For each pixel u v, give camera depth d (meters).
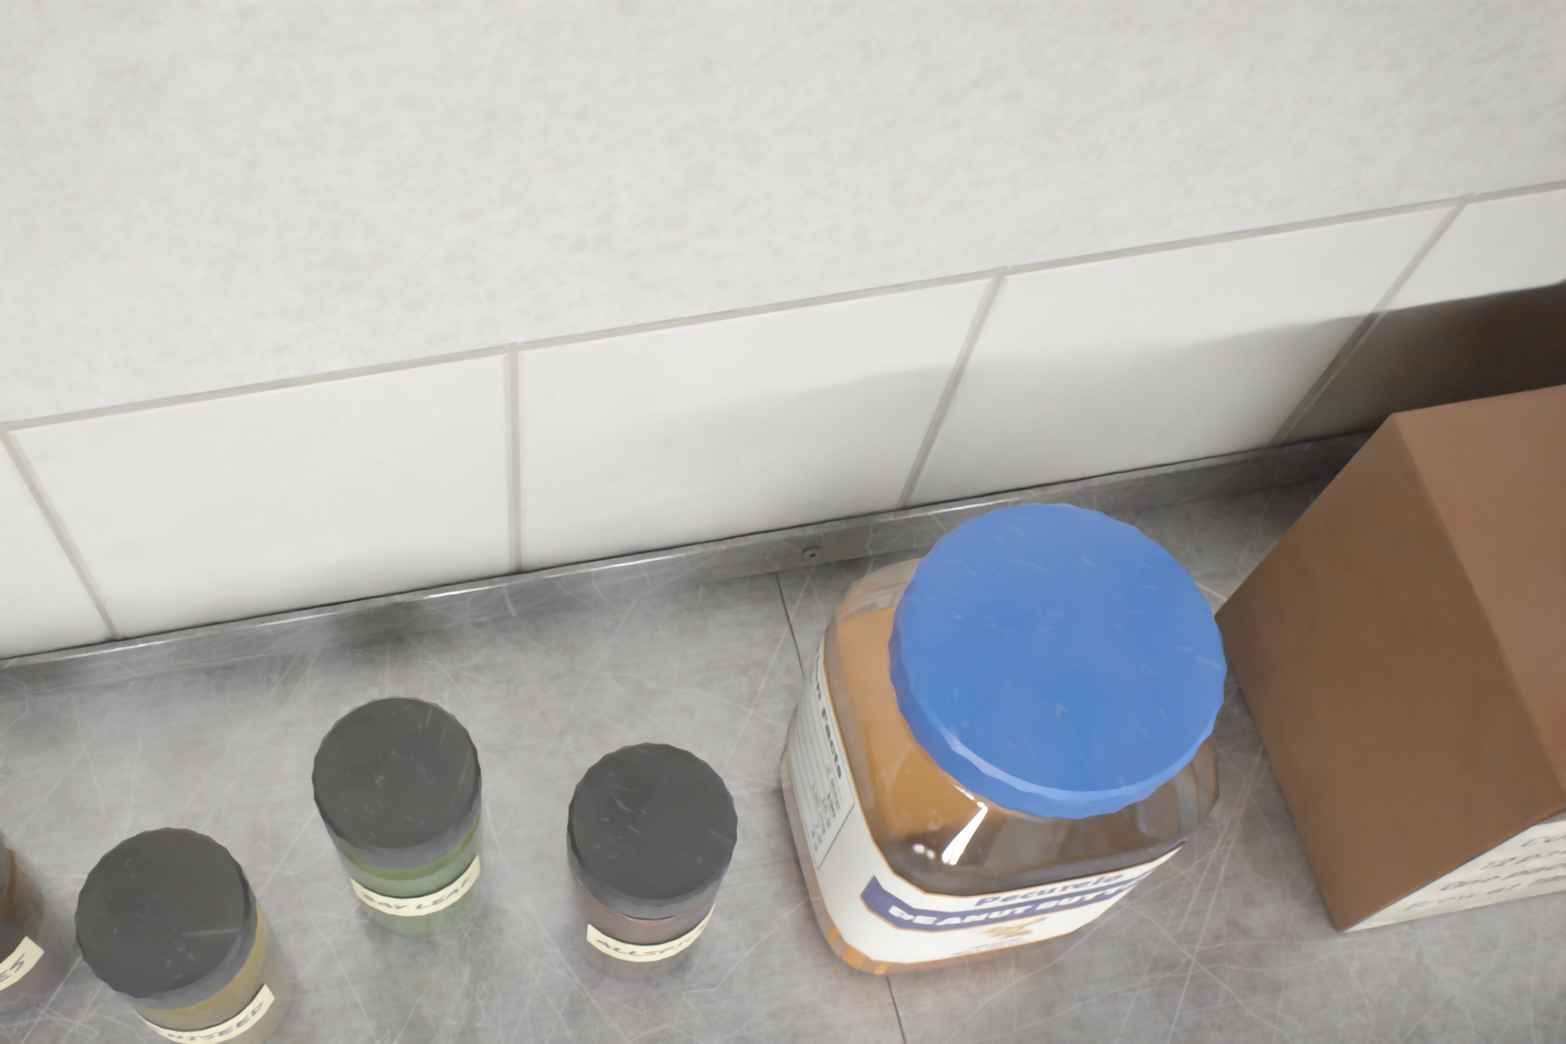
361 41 0.368
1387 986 0.588
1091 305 0.527
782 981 0.588
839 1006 0.584
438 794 0.502
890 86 0.415
